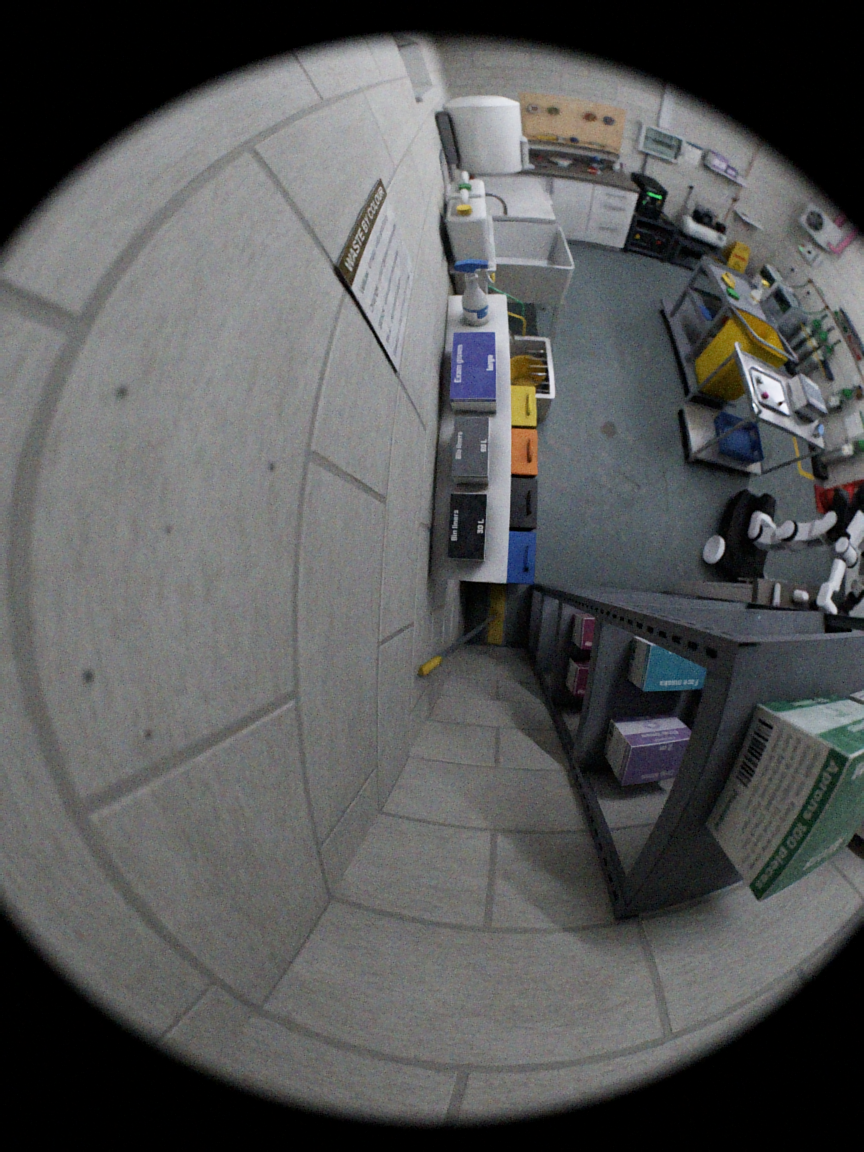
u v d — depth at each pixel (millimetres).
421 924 255
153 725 117
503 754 747
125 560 106
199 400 135
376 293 320
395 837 438
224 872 135
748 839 125
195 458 144
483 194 525
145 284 64
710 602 923
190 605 153
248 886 153
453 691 1204
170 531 135
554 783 604
